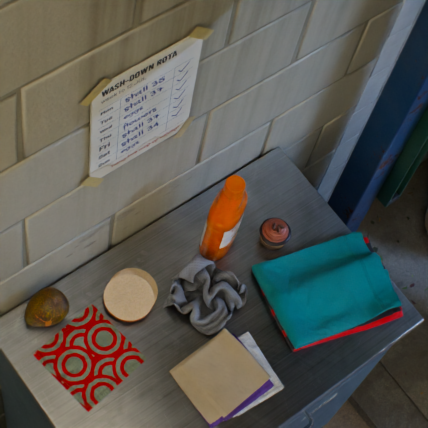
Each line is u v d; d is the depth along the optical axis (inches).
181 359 83.42
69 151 68.27
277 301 84.97
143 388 81.93
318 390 83.80
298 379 83.99
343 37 83.28
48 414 79.97
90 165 71.26
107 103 65.64
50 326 83.13
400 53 86.92
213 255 86.36
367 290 87.15
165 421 81.00
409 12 88.11
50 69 58.67
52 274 83.59
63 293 84.51
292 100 87.18
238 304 85.30
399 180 102.86
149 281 85.47
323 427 117.86
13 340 82.19
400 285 127.02
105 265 86.09
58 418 79.94
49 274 83.17
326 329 85.02
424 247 129.78
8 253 74.91
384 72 96.58
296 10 73.64
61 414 80.11
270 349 84.81
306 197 91.45
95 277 85.50
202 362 82.82
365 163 100.03
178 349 83.75
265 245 88.33
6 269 76.91
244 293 86.34
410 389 121.24
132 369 82.43
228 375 82.63
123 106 67.40
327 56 84.33
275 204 90.73
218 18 66.85
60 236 78.48
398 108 91.07
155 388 82.07
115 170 75.42
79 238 81.25
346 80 91.78
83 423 80.04
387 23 86.94
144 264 86.60
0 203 67.75
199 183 88.67
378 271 87.57
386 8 84.20
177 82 69.68
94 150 69.81
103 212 80.18
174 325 84.61
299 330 84.28
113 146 71.22
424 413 120.16
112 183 76.92
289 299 85.06
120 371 82.25
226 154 87.32
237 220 82.36
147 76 66.21
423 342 124.10
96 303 84.52
